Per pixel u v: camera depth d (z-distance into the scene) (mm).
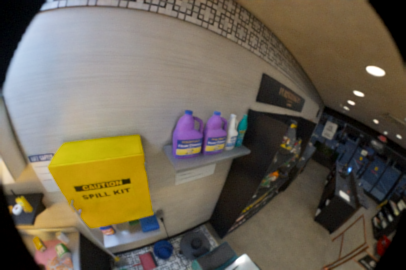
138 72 506
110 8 274
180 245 1375
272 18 592
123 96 517
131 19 356
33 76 187
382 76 353
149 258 1156
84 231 640
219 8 511
